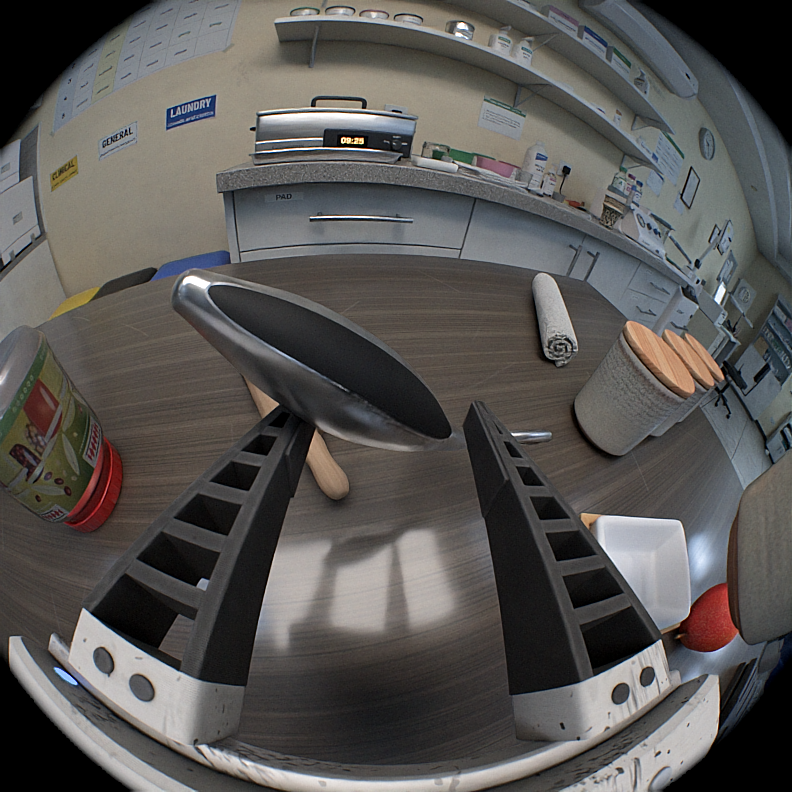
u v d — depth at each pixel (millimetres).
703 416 327
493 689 105
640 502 202
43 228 312
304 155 349
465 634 131
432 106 634
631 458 236
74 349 217
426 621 136
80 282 629
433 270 426
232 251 465
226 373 233
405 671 113
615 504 199
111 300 293
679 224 1124
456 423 234
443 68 497
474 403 98
